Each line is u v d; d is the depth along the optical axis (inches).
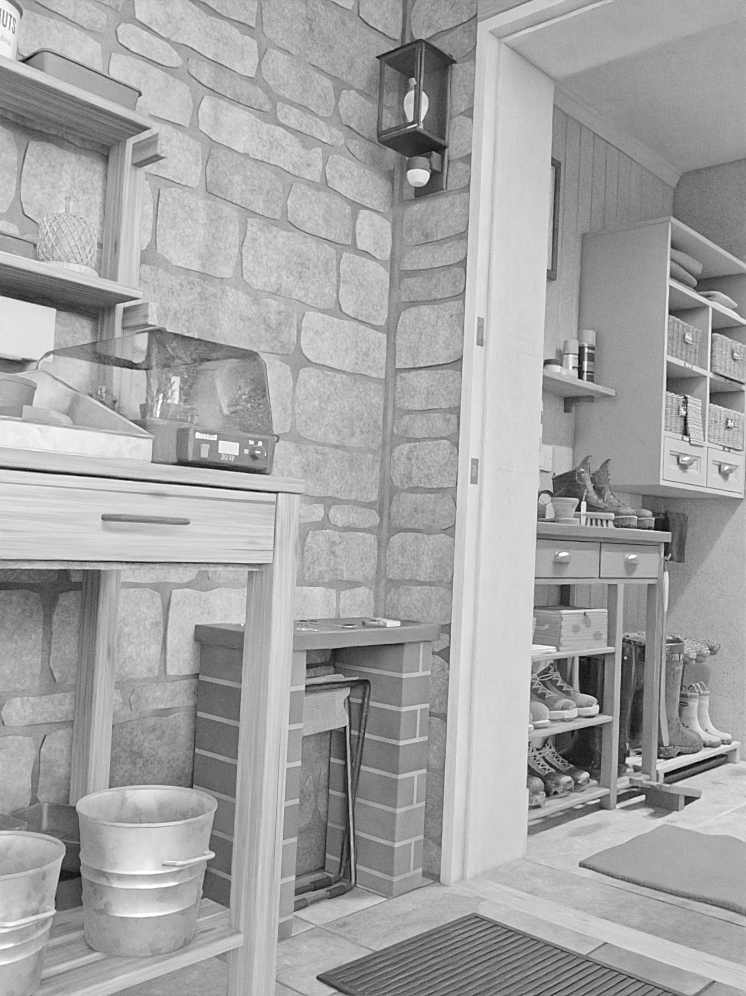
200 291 78.66
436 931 75.90
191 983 65.80
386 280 95.92
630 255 131.26
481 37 90.82
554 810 105.04
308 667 88.49
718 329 151.68
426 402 92.86
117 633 69.47
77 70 63.51
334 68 90.24
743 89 129.34
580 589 137.18
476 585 89.27
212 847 75.41
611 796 114.36
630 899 85.56
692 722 141.77
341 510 91.22
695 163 154.63
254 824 55.78
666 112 137.18
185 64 77.83
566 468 134.15
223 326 80.47
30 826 64.91
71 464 45.79
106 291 65.20
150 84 74.83
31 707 67.59
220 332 80.36
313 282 88.04
